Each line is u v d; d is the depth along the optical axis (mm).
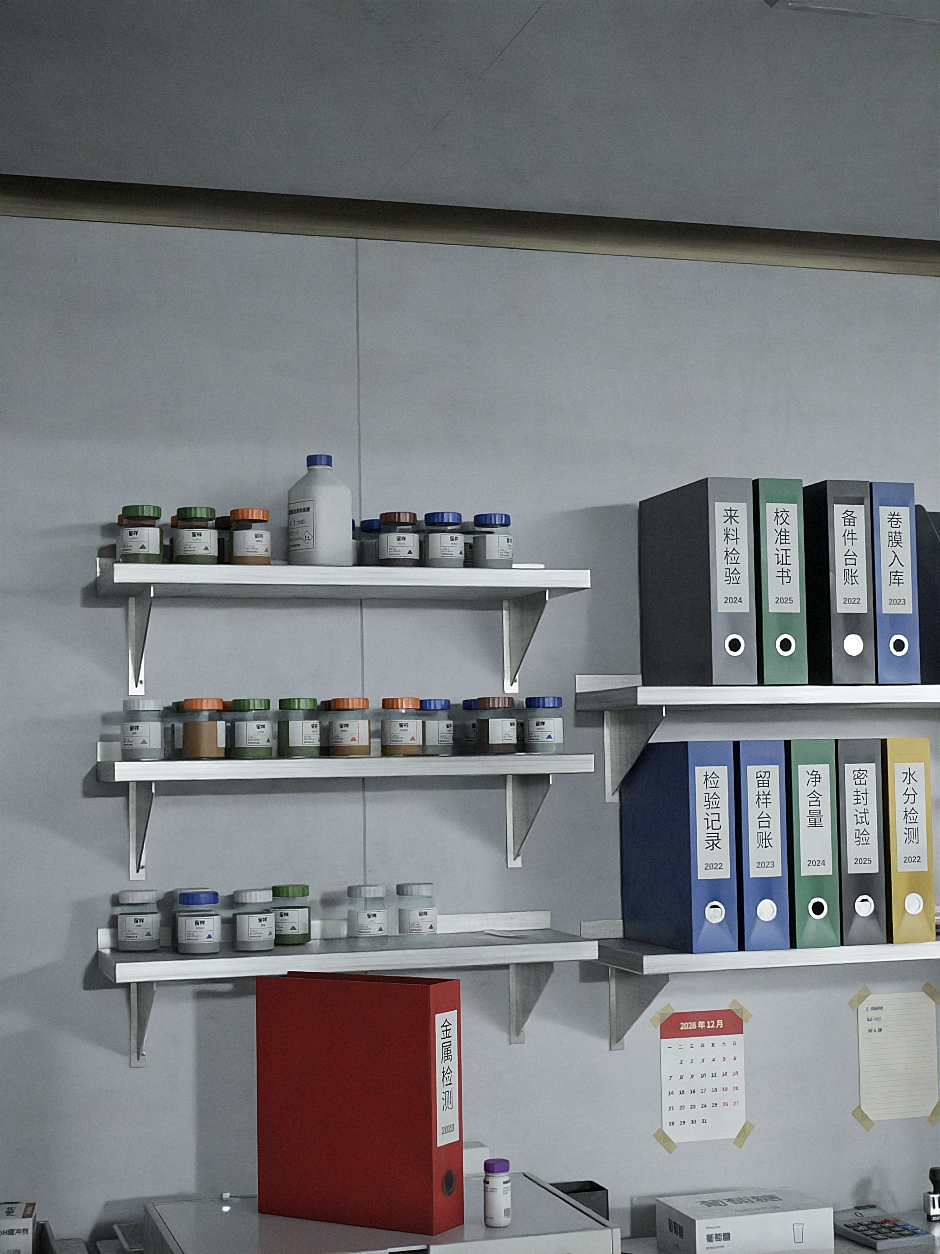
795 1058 3232
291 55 2433
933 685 3050
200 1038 2945
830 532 2986
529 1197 2667
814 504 3029
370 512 3080
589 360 3209
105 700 2937
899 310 3388
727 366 3282
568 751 3151
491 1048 3079
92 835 2918
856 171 2957
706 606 2943
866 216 3205
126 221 2996
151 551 2788
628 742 3092
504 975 3093
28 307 2943
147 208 3000
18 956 2874
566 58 2460
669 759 2968
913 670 3021
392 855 3052
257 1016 2615
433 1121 2468
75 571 2937
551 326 3193
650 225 3224
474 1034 3072
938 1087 3307
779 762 2938
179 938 2787
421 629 3092
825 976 3259
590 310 3215
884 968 3292
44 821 2898
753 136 2782
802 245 3323
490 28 2355
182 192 2993
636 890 3096
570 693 3159
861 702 3011
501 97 2601
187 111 2635
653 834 3029
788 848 2949
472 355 3149
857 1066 3265
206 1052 2946
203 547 2815
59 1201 2867
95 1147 2888
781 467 3299
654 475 3229
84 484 2950
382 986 2514
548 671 3150
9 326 2933
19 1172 2853
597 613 3182
